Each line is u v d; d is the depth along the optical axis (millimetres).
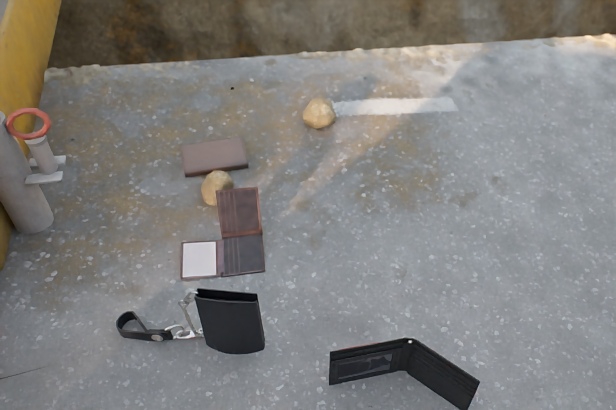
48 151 802
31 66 1056
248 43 2441
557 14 2747
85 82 1130
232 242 897
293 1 2386
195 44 2371
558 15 2752
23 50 1025
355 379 767
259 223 915
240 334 745
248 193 909
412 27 2573
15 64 977
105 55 2236
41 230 877
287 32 2447
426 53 1340
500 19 2658
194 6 2261
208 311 716
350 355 719
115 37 2207
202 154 1010
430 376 750
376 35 2569
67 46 2184
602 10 2780
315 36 2458
